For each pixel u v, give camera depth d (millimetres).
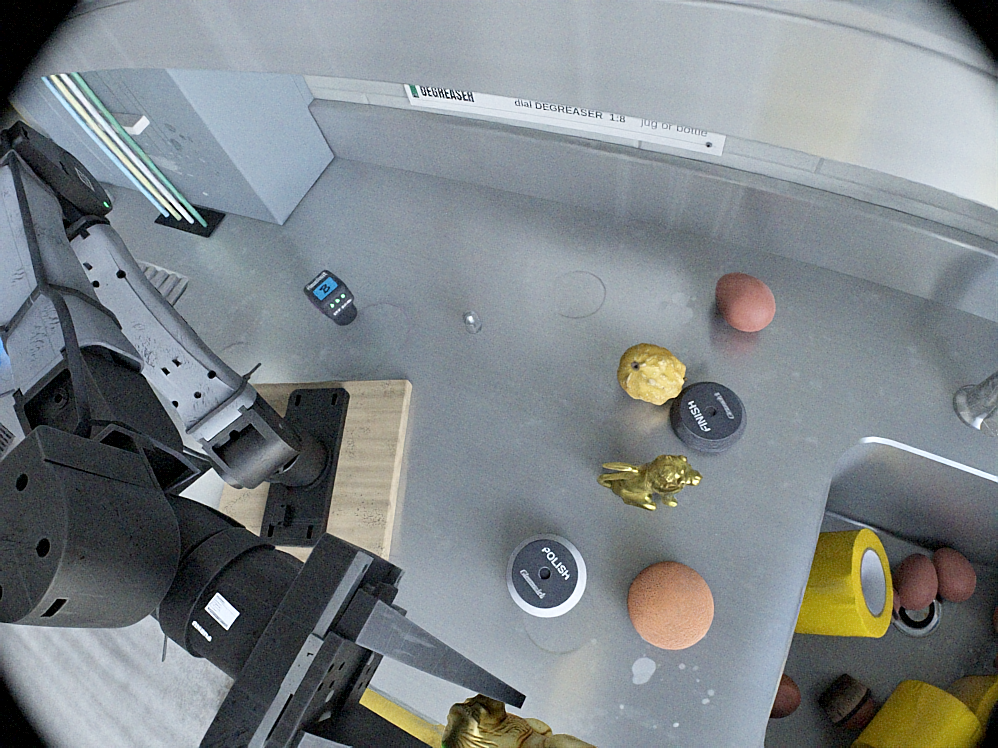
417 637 208
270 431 446
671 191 614
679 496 525
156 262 797
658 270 644
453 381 620
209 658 206
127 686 1380
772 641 456
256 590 210
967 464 490
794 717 622
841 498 673
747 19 75
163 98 583
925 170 82
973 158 75
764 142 93
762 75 82
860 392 541
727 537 501
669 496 489
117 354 295
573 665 474
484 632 498
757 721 430
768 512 505
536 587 485
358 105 722
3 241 259
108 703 1363
